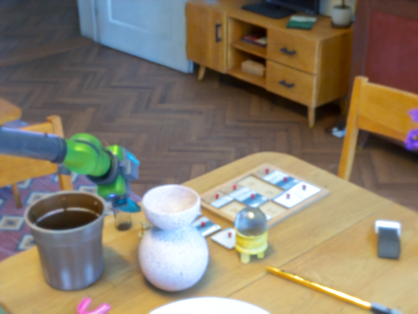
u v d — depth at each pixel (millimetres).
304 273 1494
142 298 1427
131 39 4903
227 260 1538
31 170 1919
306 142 3724
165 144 3720
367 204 1737
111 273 1502
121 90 4391
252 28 4211
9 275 1501
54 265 1417
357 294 1431
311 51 3620
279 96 4279
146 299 1424
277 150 3646
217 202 1727
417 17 3064
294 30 3728
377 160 3537
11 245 2902
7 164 1872
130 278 1486
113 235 1630
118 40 5009
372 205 1733
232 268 1513
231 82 4489
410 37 3125
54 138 1224
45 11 5963
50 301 1422
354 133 2195
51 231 1359
